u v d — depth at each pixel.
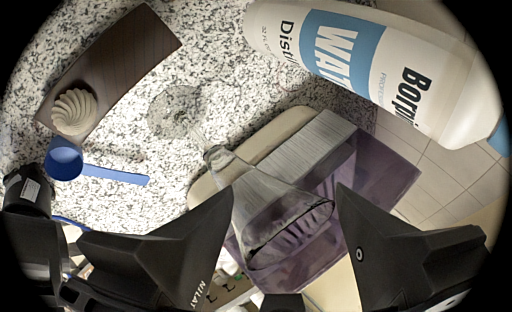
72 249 1.317
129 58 0.131
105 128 0.192
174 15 0.158
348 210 0.099
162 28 0.129
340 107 0.414
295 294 0.053
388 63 0.108
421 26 0.091
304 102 0.348
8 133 0.115
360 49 0.119
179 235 0.077
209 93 0.241
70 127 0.111
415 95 0.103
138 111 0.204
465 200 0.258
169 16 0.156
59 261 0.098
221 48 0.211
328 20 0.130
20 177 0.129
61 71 0.128
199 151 0.289
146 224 0.316
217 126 0.280
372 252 0.073
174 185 0.301
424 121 0.110
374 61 0.115
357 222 0.089
